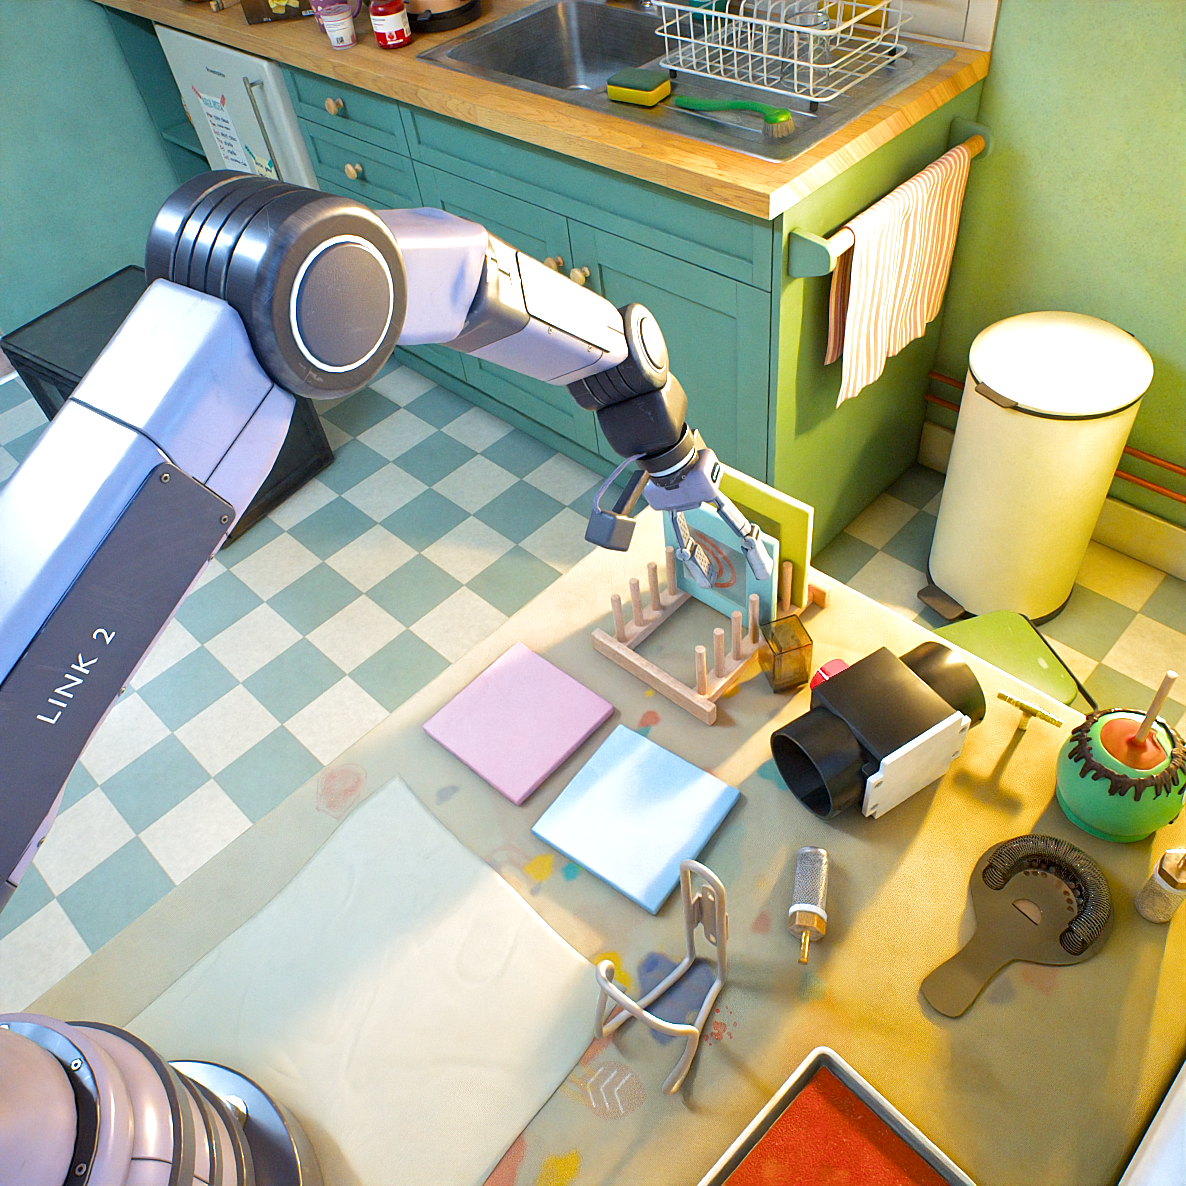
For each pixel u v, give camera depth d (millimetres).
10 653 337
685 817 752
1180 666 1849
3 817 349
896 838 733
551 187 1794
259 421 388
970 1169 584
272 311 365
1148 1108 597
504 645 903
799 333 1637
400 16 1938
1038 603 1895
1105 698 1819
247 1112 604
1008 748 775
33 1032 473
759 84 1668
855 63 1687
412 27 2021
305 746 1935
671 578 888
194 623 2201
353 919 733
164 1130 476
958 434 1774
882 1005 653
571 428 2237
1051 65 1605
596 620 913
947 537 1907
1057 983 651
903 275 1655
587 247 1810
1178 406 1794
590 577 951
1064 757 709
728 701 834
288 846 783
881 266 1584
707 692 826
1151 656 1872
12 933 1724
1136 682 1835
